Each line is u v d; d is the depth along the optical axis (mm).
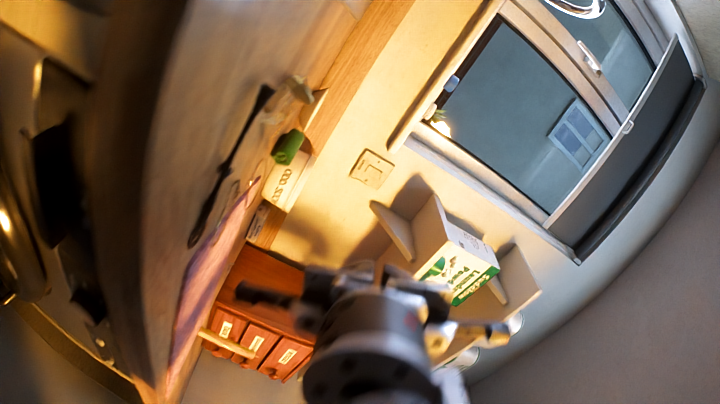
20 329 428
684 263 663
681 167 684
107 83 75
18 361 348
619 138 703
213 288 485
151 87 77
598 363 860
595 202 842
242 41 117
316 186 804
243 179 327
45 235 146
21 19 72
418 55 616
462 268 747
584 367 914
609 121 780
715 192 578
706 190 631
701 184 665
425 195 806
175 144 109
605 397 727
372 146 739
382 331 108
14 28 80
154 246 132
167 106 86
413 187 795
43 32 85
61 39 91
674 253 731
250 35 122
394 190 802
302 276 907
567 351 1048
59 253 197
